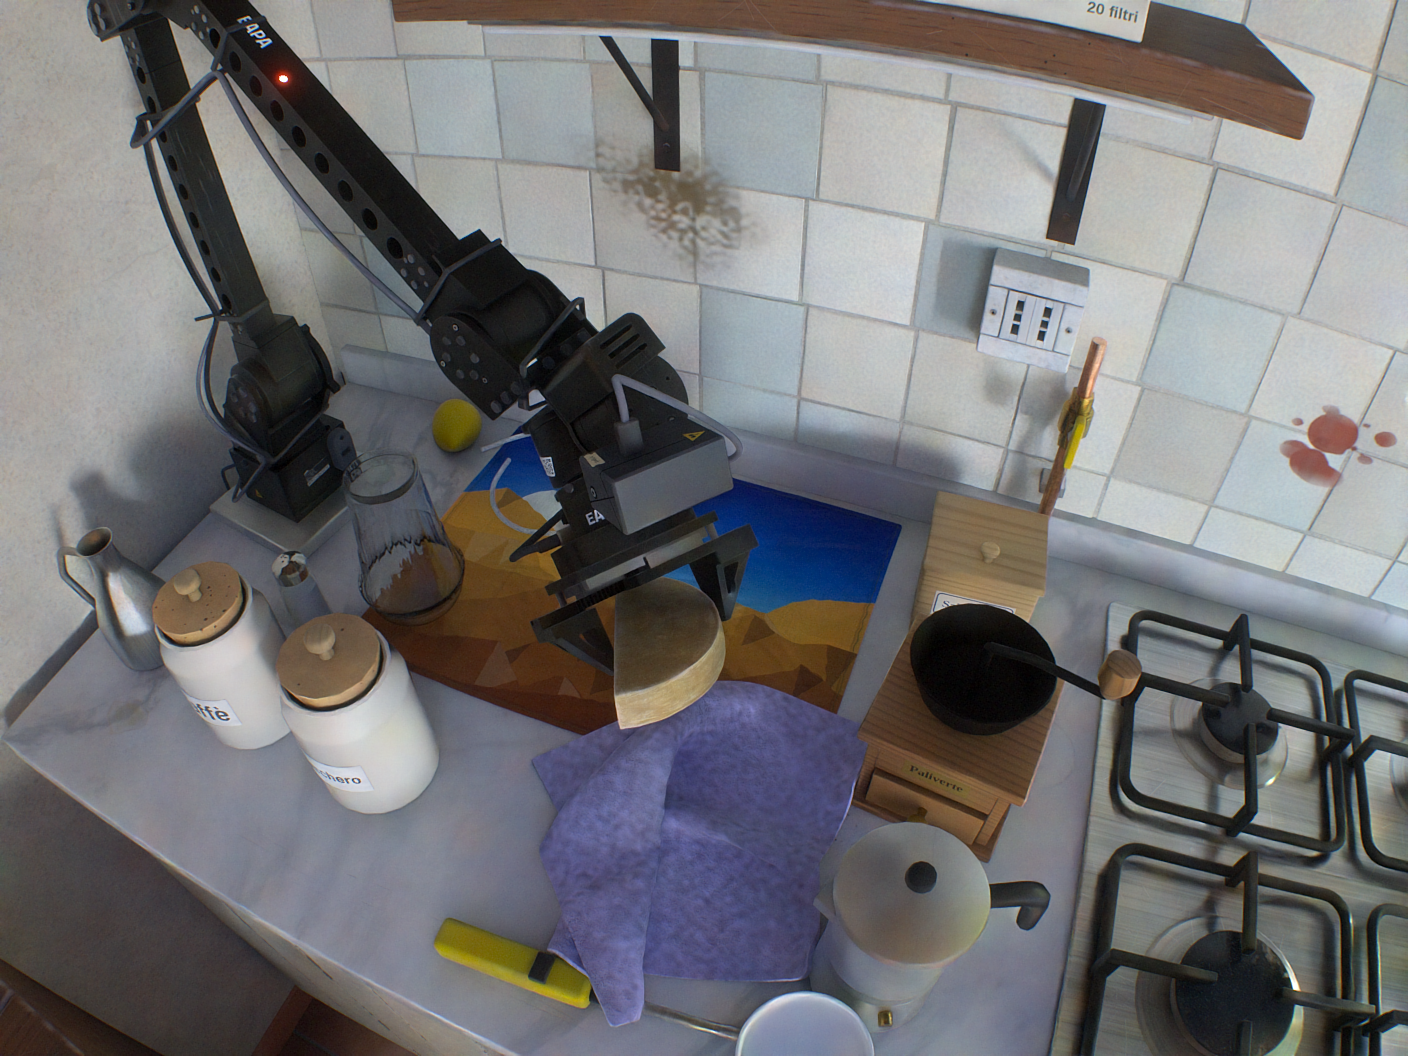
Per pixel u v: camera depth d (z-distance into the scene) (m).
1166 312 0.641
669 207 0.754
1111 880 0.570
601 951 0.536
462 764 0.673
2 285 0.599
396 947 0.562
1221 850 0.595
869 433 0.841
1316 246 0.550
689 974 0.551
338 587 0.809
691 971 0.552
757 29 0.423
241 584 0.643
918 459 0.839
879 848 0.462
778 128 0.668
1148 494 0.760
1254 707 0.659
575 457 0.541
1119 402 0.712
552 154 0.758
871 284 0.734
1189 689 0.658
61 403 0.695
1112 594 0.799
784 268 0.756
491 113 0.749
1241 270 0.590
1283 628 0.762
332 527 0.855
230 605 0.602
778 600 0.796
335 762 0.580
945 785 0.584
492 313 0.519
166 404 0.824
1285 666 0.721
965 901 0.436
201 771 0.657
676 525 0.553
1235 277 0.596
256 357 0.733
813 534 0.858
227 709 0.630
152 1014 0.954
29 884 0.746
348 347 1.029
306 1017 1.302
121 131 0.665
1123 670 0.500
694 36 0.457
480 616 0.780
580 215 0.794
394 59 0.742
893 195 0.671
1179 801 0.629
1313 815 0.608
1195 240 0.594
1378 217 0.513
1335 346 0.592
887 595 0.801
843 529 0.863
